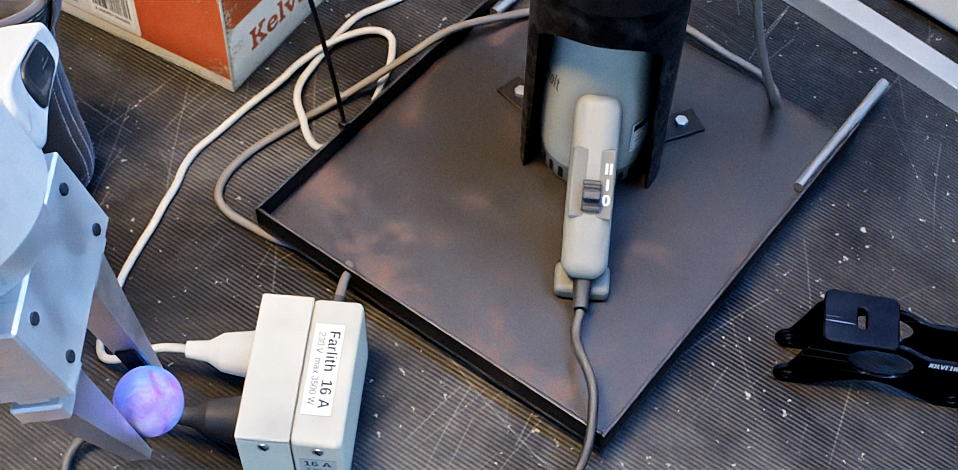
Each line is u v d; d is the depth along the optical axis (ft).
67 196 1.980
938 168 3.783
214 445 3.191
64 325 1.949
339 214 3.472
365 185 3.522
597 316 3.386
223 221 3.498
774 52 3.941
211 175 3.566
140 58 3.747
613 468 3.250
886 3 4.088
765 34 3.974
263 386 3.030
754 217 3.574
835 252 3.608
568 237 3.302
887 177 3.749
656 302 3.420
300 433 2.982
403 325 3.391
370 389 3.297
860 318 3.514
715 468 3.272
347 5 3.899
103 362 3.272
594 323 3.376
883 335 3.214
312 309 3.138
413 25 3.878
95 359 3.274
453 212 3.502
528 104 3.380
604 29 3.005
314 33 3.836
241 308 3.377
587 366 3.195
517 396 3.270
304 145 3.637
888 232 3.657
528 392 3.223
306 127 3.615
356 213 3.477
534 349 3.326
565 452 3.260
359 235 3.445
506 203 3.529
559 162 3.512
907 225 3.674
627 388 3.295
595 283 3.376
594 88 3.251
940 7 3.976
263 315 3.117
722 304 3.498
